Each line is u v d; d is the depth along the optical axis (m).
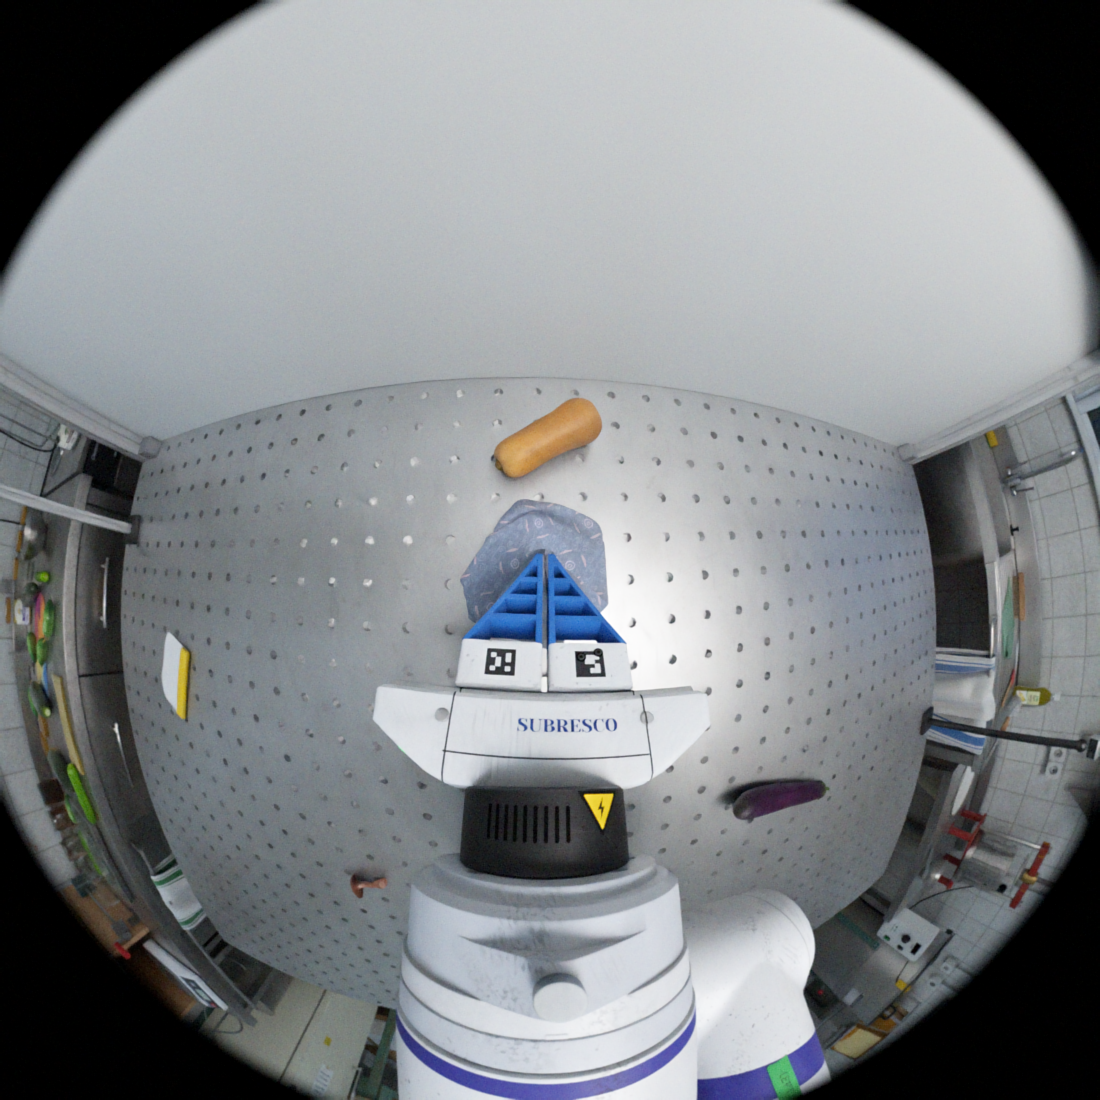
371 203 0.130
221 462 0.325
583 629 0.157
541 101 0.074
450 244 0.187
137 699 0.214
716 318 0.268
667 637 0.340
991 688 0.233
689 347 0.321
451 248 0.191
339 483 0.339
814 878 0.262
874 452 0.453
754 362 0.329
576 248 0.201
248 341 0.219
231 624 0.286
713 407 0.410
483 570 0.321
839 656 0.356
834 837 0.286
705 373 0.367
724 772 0.311
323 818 0.248
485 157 0.114
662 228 0.173
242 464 0.328
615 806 0.079
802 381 0.346
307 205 0.110
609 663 0.133
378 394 0.367
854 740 0.330
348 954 0.167
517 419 0.375
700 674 0.335
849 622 0.369
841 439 0.441
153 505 0.292
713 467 0.389
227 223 0.086
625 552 0.355
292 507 0.327
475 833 0.070
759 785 0.308
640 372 0.377
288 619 0.300
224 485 0.319
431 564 0.332
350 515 0.333
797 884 0.261
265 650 0.288
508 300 0.259
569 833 0.066
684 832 0.289
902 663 0.367
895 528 0.422
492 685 0.123
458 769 0.090
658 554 0.358
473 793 0.082
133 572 0.262
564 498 0.360
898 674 0.362
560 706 0.113
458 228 0.172
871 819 0.293
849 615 0.371
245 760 0.247
